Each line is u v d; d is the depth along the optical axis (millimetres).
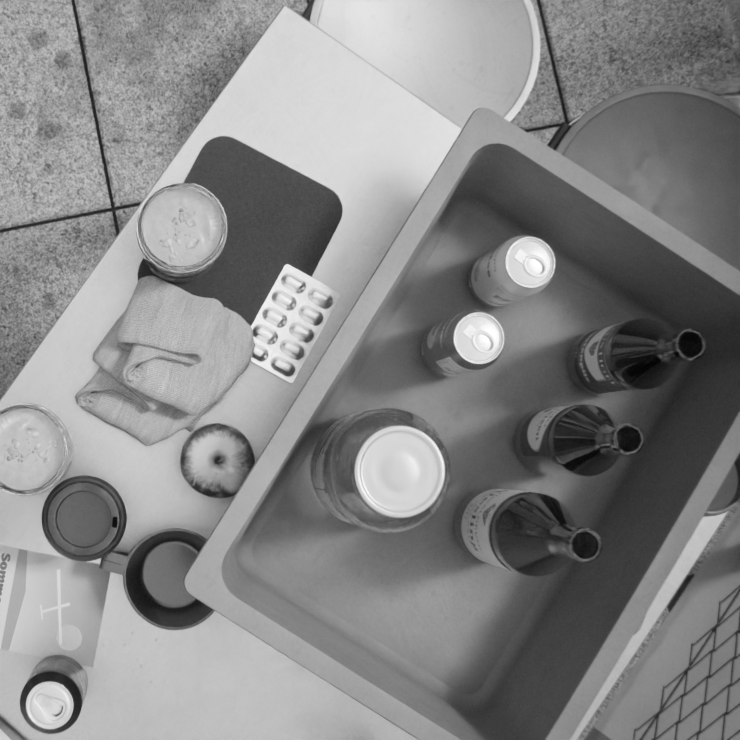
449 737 1217
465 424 1393
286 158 1419
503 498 1245
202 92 2289
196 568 1229
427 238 1396
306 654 1223
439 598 1380
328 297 1399
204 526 1390
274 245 1409
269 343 1400
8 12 2298
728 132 1898
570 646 1278
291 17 1430
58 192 2276
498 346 1256
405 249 1250
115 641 1381
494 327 1257
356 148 1420
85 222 2272
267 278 1407
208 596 1227
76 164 2280
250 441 1397
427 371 1397
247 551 1382
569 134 1894
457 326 1255
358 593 1380
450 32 1956
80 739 1374
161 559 1385
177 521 1391
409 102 1424
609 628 1229
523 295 1278
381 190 1416
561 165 1257
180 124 2285
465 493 1388
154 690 1377
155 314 1345
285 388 1401
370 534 1385
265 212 1412
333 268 1410
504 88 1950
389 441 1187
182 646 1380
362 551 1384
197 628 1382
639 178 1892
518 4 1960
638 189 1891
